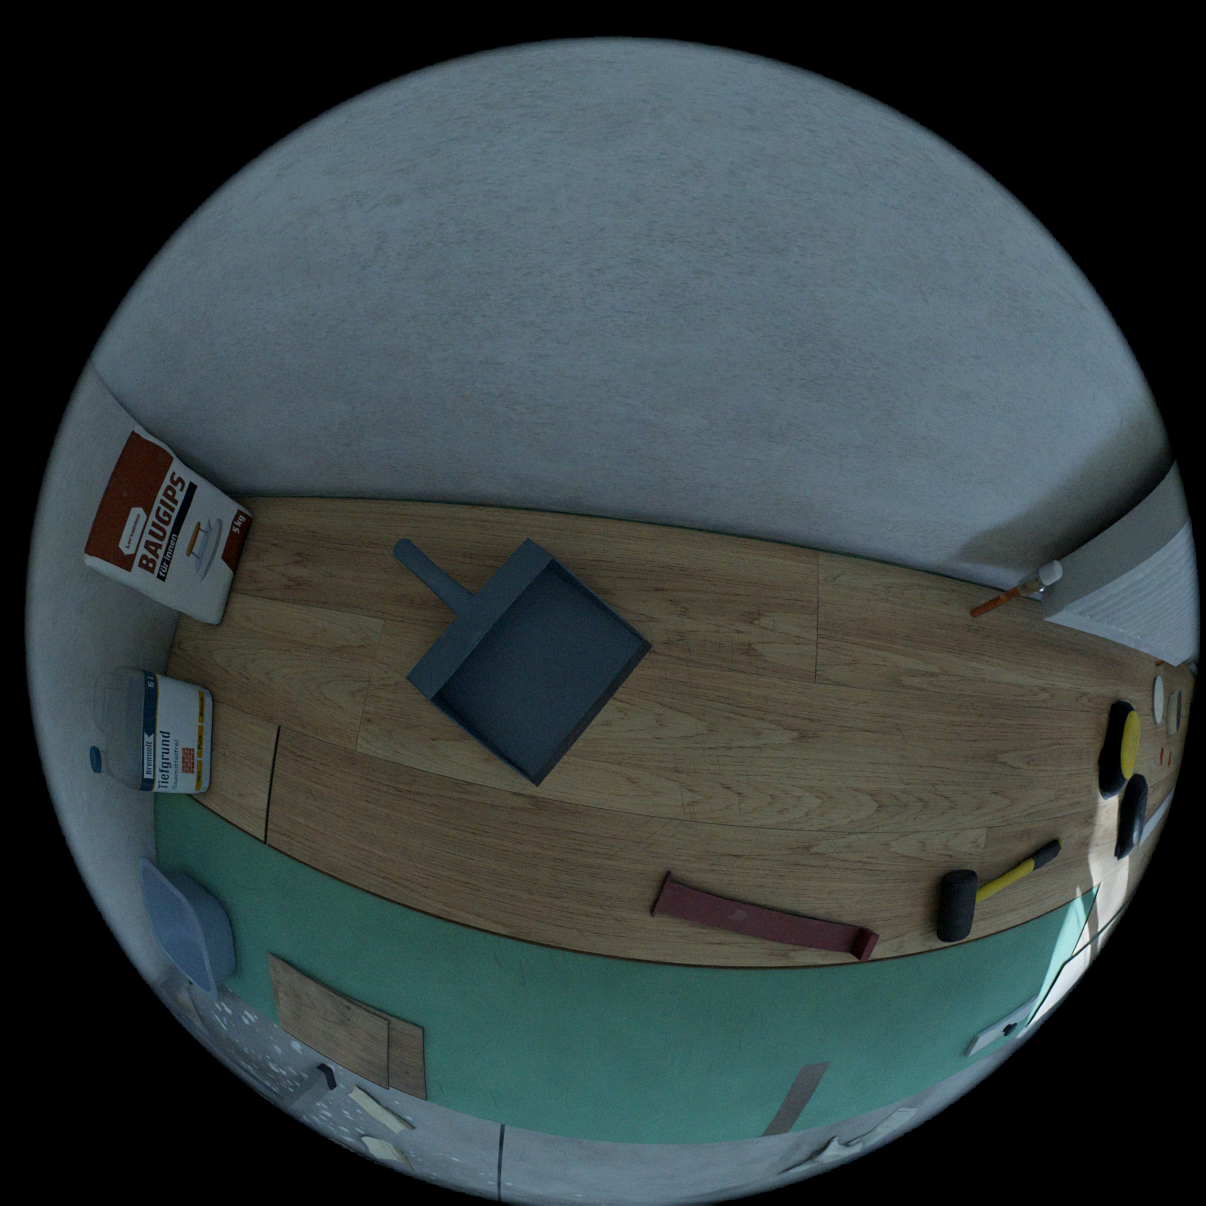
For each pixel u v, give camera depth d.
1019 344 0.204
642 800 0.526
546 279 0.279
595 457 0.508
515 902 0.493
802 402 0.362
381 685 0.575
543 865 0.507
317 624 0.604
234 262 0.204
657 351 0.341
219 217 0.131
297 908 0.489
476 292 0.294
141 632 0.526
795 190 0.172
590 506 0.622
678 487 0.542
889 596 0.585
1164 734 0.443
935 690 0.544
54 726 0.247
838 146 0.124
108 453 0.356
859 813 0.506
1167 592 0.229
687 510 0.591
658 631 0.583
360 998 0.449
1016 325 0.189
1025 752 0.505
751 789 0.524
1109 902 0.349
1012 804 0.485
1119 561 0.280
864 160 0.127
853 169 0.138
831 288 0.240
